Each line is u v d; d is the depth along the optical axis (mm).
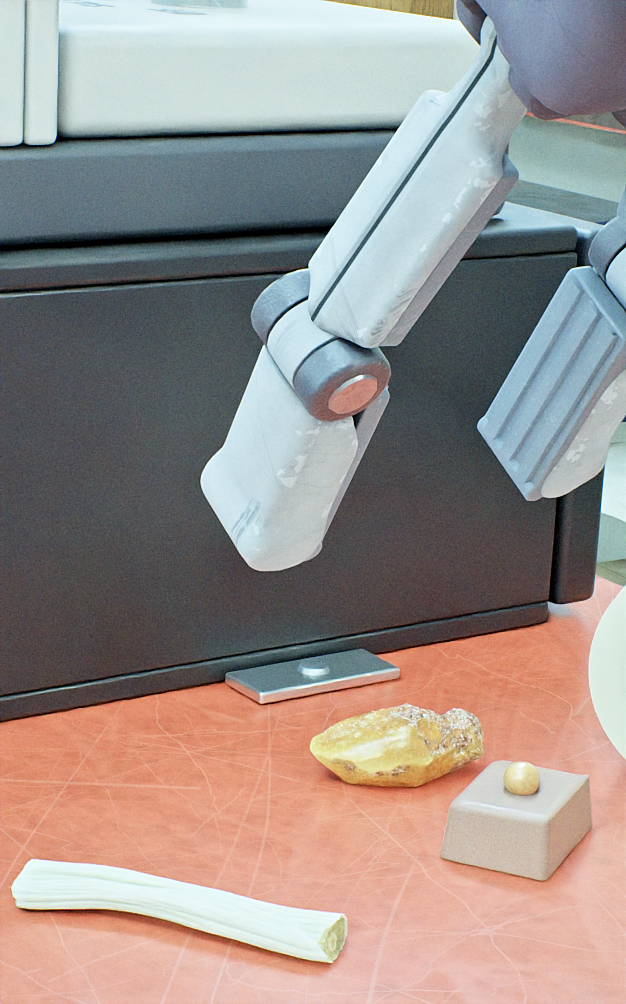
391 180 284
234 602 555
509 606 605
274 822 483
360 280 289
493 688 566
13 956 420
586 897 455
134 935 430
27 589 522
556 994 416
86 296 511
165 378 528
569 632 609
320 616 571
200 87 528
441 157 278
